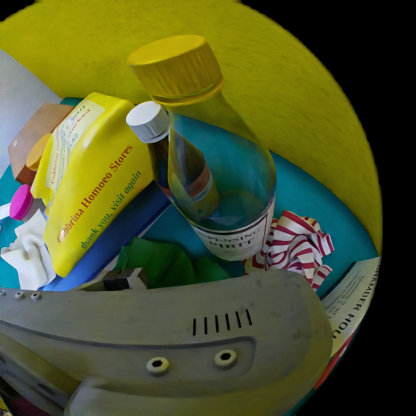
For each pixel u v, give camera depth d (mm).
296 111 153
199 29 138
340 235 156
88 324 71
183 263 226
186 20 130
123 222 281
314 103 111
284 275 64
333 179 170
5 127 843
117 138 204
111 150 204
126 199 228
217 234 122
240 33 103
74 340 64
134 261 164
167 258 204
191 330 57
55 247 239
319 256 157
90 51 331
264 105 197
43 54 443
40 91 847
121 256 300
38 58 496
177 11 117
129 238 311
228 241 130
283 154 249
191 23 133
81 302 89
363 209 118
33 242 303
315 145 166
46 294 104
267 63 123
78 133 206
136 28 193
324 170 180
